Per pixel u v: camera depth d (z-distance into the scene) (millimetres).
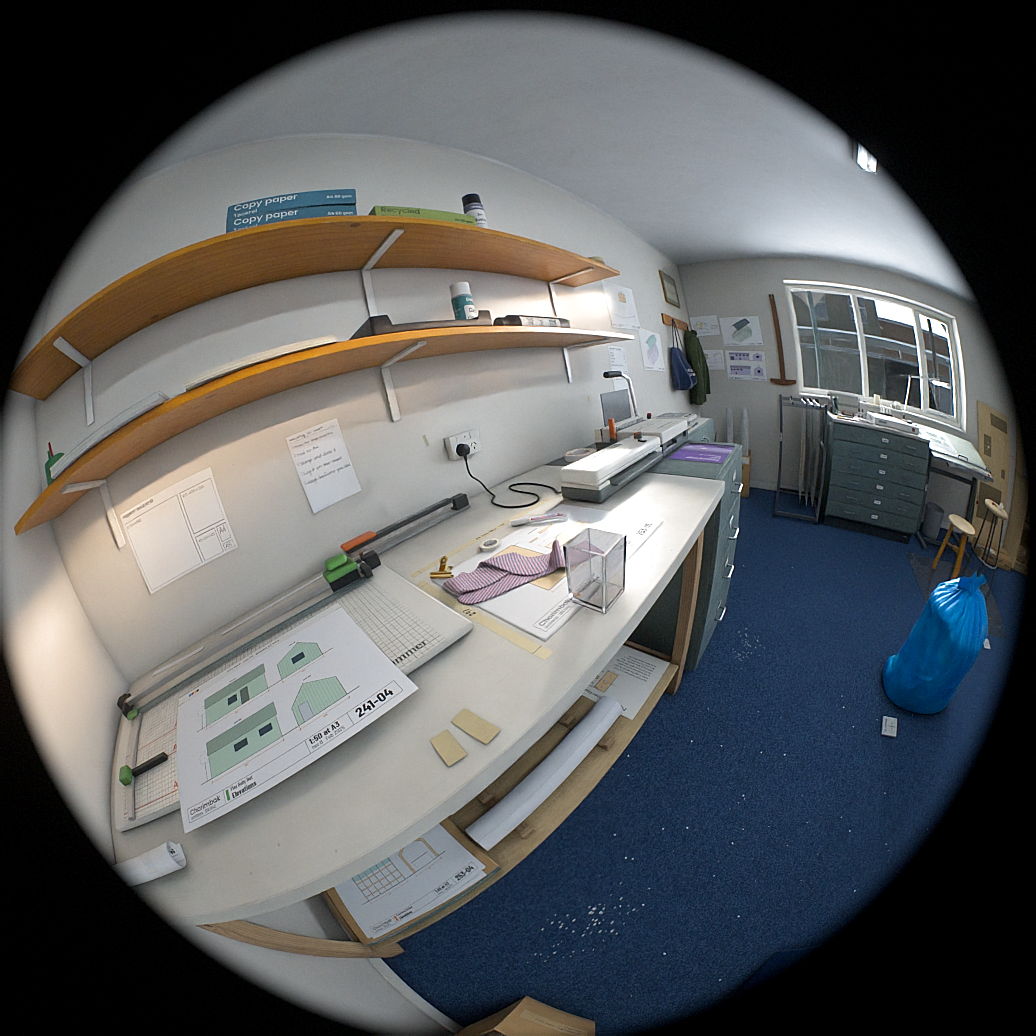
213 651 430
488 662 413
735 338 2273
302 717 322
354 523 841
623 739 864
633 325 1705
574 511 815
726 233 1361
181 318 370
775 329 1913
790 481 2455
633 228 1561
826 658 949
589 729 842
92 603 290
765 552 1819
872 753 431
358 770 272
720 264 1951
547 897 524
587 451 1318
